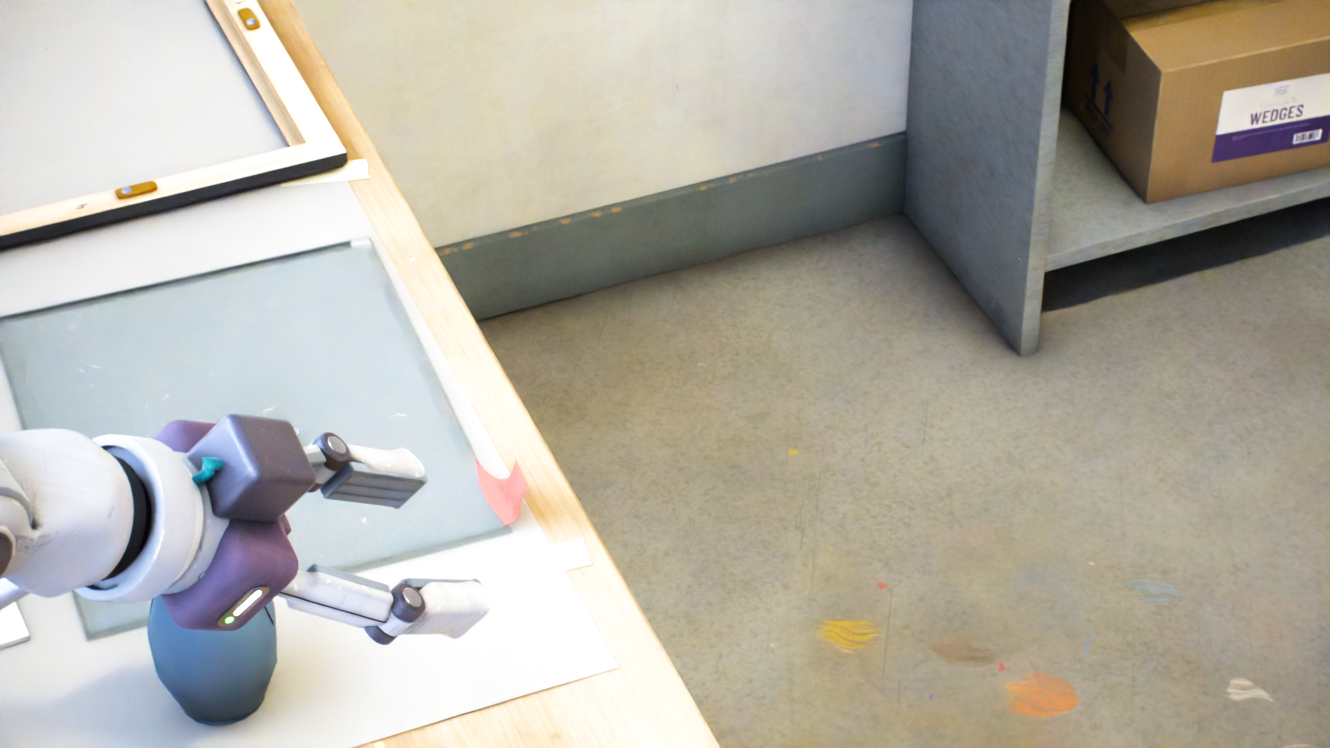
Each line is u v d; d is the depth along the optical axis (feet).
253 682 4.273
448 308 5.112
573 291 9.956
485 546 4.632
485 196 9.619
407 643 4.465
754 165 9.989
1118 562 8.920
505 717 4.343
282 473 2.639
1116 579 8.862
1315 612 8.746
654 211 9.882
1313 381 9.580
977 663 8.590
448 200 9.570
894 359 9.693
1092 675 8.548
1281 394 9.531
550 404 9.532
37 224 5.242
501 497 4.686
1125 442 9.353
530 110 9.479
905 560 8.935
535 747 4.296
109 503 2.527
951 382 9.597
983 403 9.512
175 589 2.662
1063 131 10.015
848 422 9.445
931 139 9.939
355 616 2.815
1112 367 9.648
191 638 4.199
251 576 2.652
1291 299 9.918
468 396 4.924
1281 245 10.154
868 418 9.459
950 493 9.172
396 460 2.990
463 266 9.705
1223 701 8.464
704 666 8.591
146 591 2.611
